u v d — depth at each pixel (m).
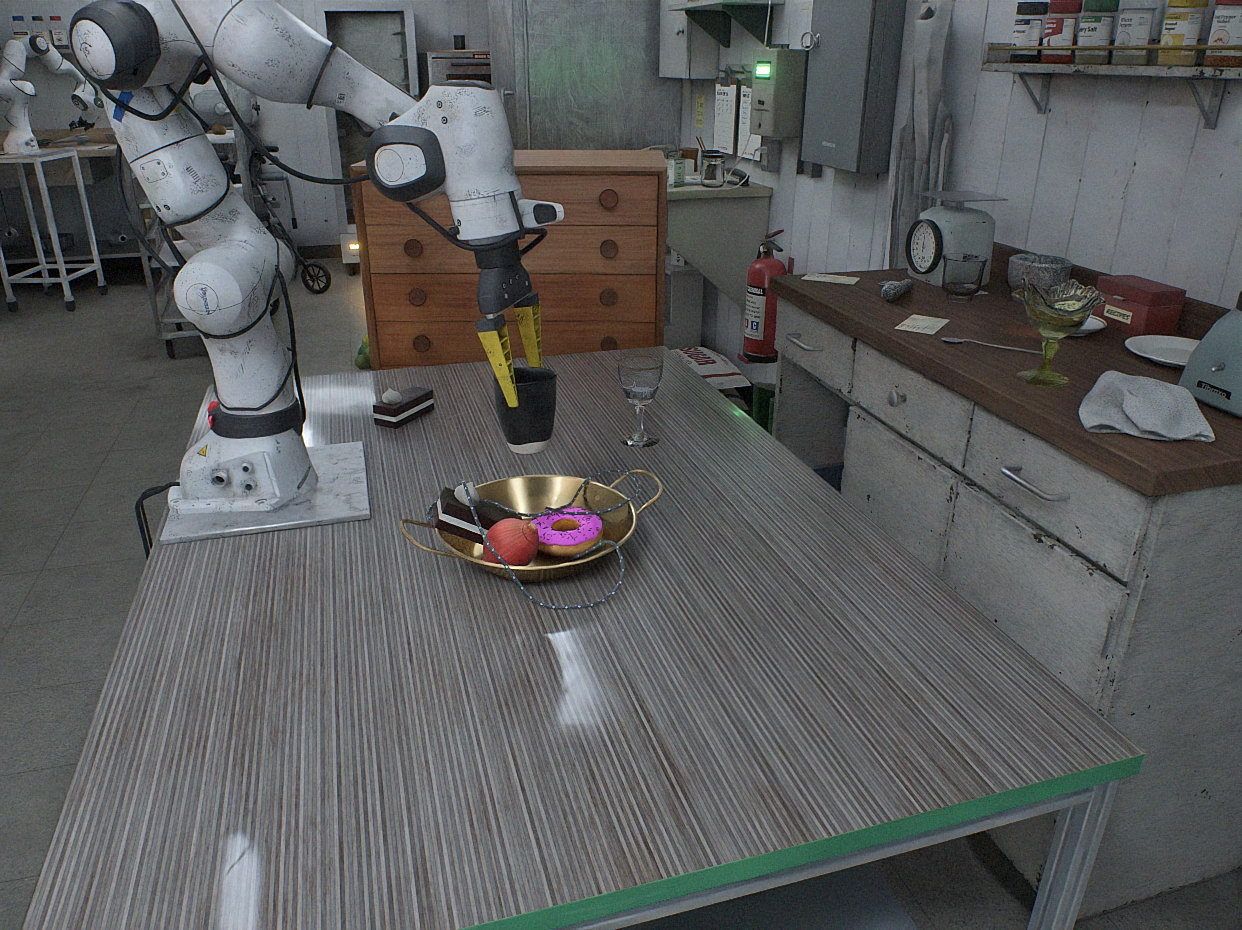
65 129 5.950
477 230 1.065
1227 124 1.638
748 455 1.589
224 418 1.346
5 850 1.676
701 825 0.818
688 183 3.510
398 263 2.368
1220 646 1.360
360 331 4.946
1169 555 1.242
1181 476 1.182
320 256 6.758
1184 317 1.751
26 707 2.056
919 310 1.919
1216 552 1.269
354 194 2.290
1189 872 1.601
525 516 1.280
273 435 1.364
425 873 0.767
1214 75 1.540
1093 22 1.804
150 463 3.319
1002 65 2.044
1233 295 1.669
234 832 0.805
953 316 1.875
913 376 1.701
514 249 1.101
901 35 2.558
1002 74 2.195
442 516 1.209
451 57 5.789
